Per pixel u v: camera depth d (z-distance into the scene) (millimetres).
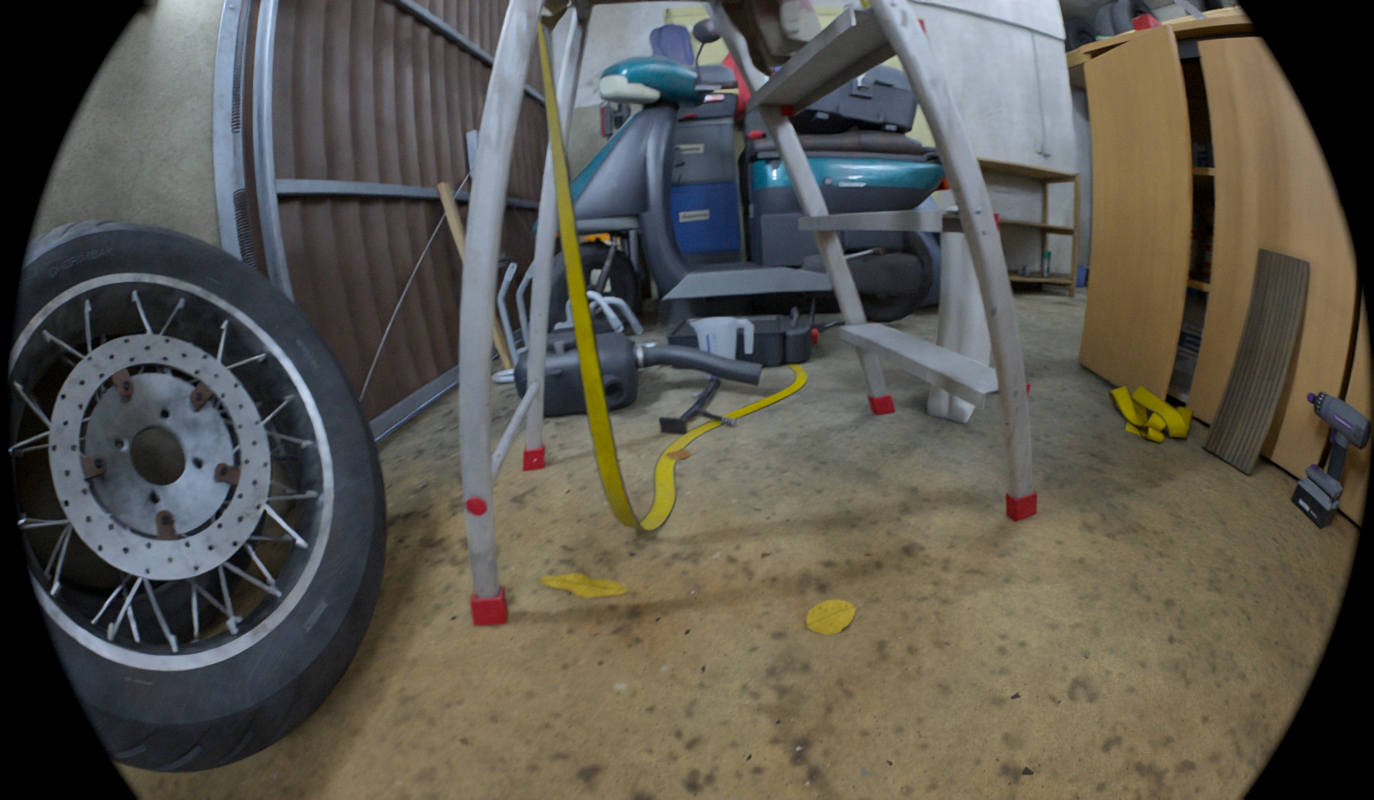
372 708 329
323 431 455
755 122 1707
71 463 132
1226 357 563
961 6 1983
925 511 596
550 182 624
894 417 907
